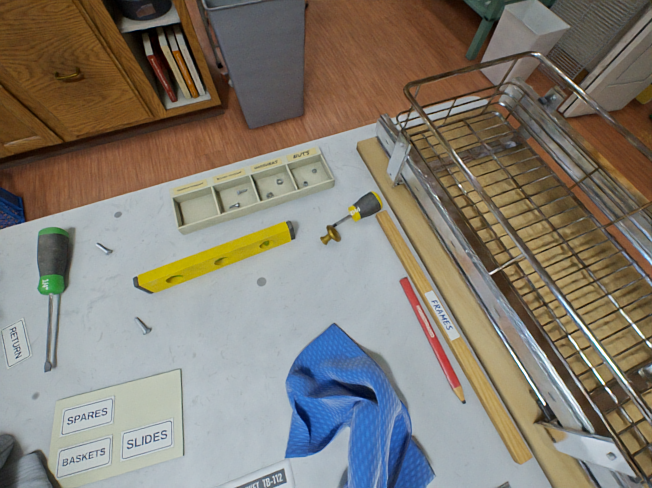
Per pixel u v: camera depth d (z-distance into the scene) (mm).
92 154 1440
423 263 430
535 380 309
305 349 365
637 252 1277
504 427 334
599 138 1569
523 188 475
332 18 2000
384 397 305
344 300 406
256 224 455
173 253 430
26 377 356
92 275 413
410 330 391
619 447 239
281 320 392
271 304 401
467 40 1926
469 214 451
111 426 333
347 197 480
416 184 401
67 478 312
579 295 399
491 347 366
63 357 366
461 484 320
